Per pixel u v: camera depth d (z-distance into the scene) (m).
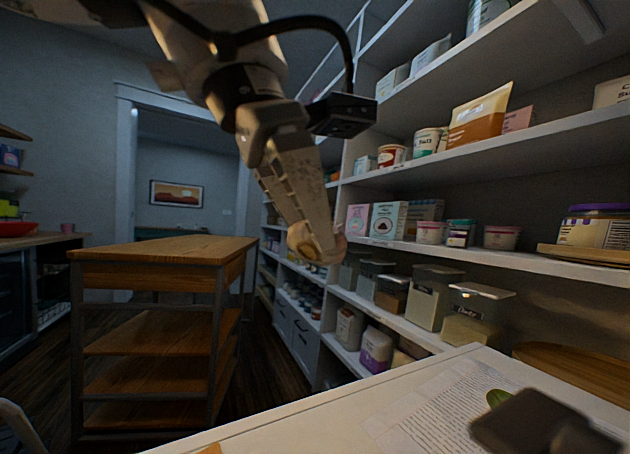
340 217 1.029
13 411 0.419
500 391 0.278
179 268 0.778
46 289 1.733
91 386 0.834
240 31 0.109
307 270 1.356
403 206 0.743
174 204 4.063
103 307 0.746
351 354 0.925
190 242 1.137
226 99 0.135
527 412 0.086
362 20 0.927
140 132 3.657
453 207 0.881
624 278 0.314
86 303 0.742
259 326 1.786
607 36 0.488
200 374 0.936
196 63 0.122
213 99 0.139
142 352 0.805
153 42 1.744
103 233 1.939
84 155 1.809
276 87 0.142
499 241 0.616
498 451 0.072
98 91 1.787
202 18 0.113
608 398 0.386
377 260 0.911
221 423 0.920
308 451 0.220
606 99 0.462
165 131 3.599
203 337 0.931
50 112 1.689
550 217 0.632
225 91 0.133
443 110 0.827
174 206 4.078
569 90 0.613
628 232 0.358
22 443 0.480
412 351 0.836
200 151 4.126
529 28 0.482
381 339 0.806
